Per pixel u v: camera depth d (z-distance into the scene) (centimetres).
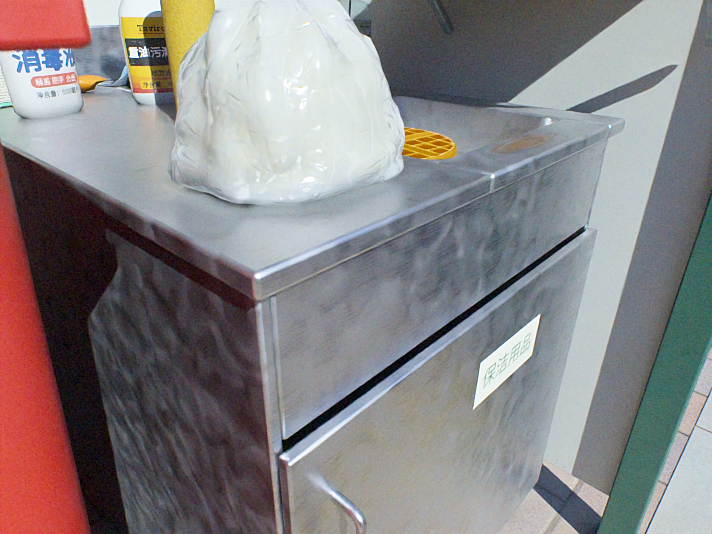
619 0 70.7
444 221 46.8
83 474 101.6
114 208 41.1
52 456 28.2
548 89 81.1
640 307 82.7
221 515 51.6
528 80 82.8
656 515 108.5
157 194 42.1
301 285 35.2
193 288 38.3
